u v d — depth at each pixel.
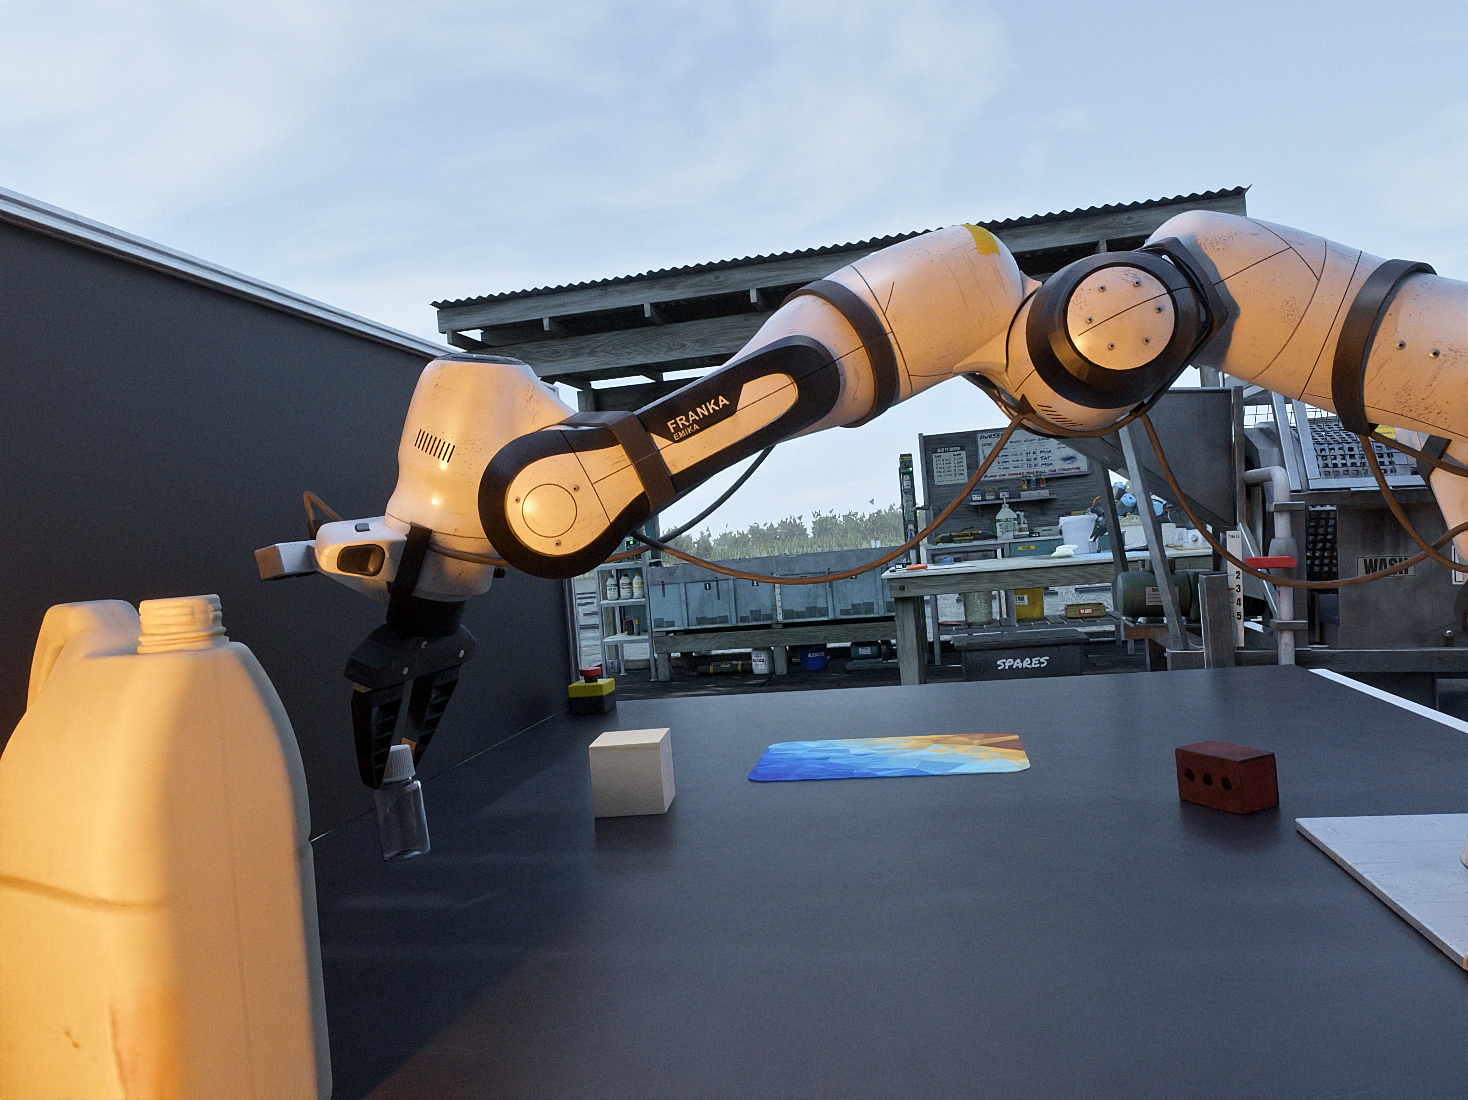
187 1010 0.483
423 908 0.881
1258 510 2.417
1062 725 1.403
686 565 7.924
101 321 0.902
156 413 0.957
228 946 0.503
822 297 0.717
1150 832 0.918
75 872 0.471
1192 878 0.799
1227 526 2.539
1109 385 0.655
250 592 1.068
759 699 1.844
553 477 0.649
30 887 0.488
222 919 0.502
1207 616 2.233
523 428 0.751
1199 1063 0.537
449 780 1.386
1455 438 0.694
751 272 6.175
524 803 1.222
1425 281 0.690
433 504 0.735
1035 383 0.707
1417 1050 0.532
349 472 1.270
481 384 0.723
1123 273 0.649
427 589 0.743
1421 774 1.026
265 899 0.522
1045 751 1.260
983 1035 0.585
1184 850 0.864
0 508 0.788
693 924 0.791
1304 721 1.303
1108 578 4.461
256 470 1.094
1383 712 1.316
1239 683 1.602
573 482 0.651
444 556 0.741
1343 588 2.262
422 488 0.735
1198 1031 0.569
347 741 1.218
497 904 0.875
